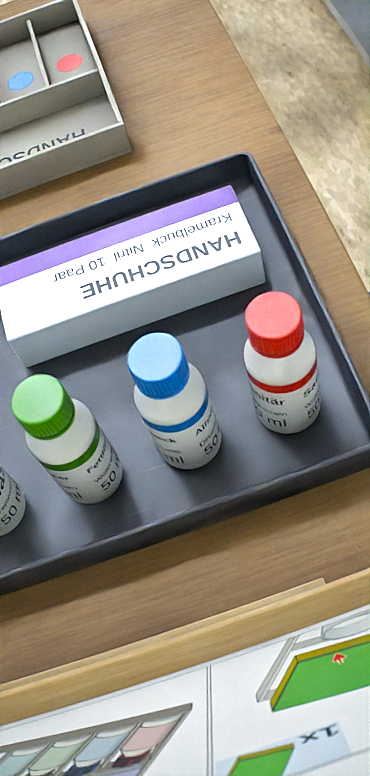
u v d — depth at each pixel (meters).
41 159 0.517
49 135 0.551
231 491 0.414
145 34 0.591
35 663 0.393
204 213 0.458
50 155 0.517
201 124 0.537
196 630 0.365
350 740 0.231
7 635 0.402
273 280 0.466
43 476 0.434
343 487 0.409
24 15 0.589
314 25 1.802
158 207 0.503
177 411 0.371
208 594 0.396
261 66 1.763
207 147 0.527
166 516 0.413
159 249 0.452
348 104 1.670
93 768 0.275
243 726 0.270
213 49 0.571
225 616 0.377
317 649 0.324
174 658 0.359
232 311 0.462
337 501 0.406
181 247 0.450
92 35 0.601
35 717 0.357
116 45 0.590
